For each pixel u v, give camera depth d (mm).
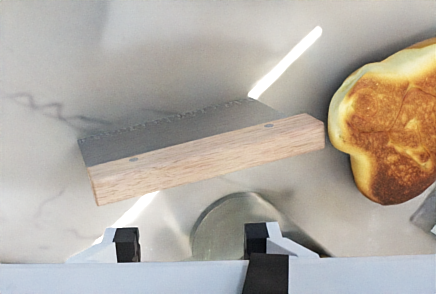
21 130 414
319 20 401
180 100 417
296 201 465
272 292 144
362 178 424
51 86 402
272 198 462
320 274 160
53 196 439
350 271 159
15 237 451
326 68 418
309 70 417
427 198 480
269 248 205
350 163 456
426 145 404
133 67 403
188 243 471
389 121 390
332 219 478
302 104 429
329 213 475
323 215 475
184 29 395
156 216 457
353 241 490
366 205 476
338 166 456
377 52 416
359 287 151
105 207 448
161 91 413
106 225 455
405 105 384
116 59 399
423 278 149
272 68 414
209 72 410
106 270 182
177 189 448
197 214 460
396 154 407
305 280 159
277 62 412
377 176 417
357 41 411
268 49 407
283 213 469
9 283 183
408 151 409
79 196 442
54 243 457
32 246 456
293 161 449
